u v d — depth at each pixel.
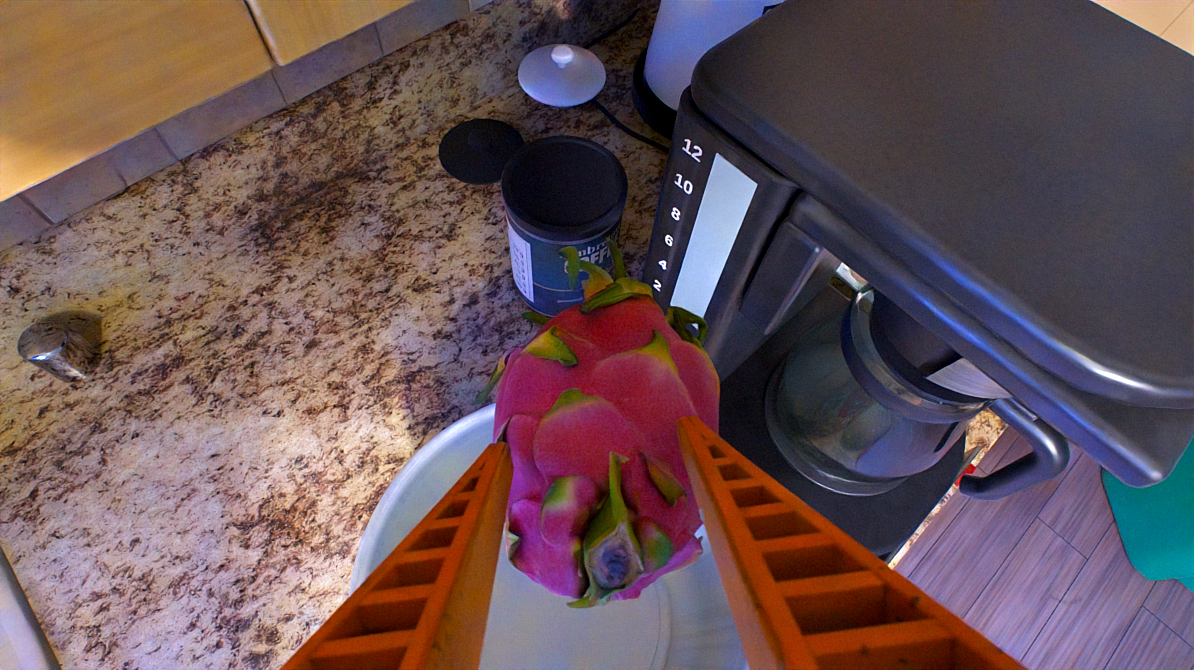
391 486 0.333
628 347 0.182
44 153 0.154
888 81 0.284
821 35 0.297
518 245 0.533
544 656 0.471
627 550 0.135
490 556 0.122
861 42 0.296
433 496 0.384
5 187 0.153
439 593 0.096
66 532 0.499
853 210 0.259
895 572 0.085
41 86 0.144
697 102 0.291
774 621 0.079
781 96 0.277
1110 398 0.232
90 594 0.479
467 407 0.562
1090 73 0.293
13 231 0.495
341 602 0.484
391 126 0.672
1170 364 0.222
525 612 0.484
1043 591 1.392
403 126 0.684
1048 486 1.505
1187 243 0.248
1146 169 0.266
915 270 0.254
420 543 0.116
